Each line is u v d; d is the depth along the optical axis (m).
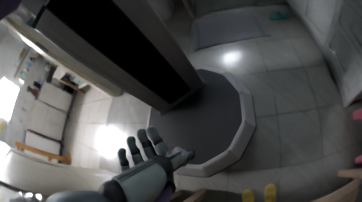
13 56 0.961
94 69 0.341
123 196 0.056
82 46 0.272
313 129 0.454
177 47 0.417
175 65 0.473
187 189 0.665
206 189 0.605
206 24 1.194
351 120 0.274
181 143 0.553
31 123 1.230
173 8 1.687
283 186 0.427
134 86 0.466
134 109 1.152
